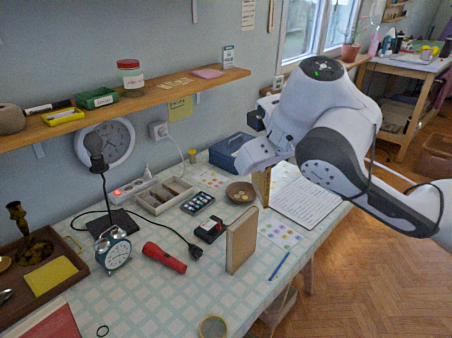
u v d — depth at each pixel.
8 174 0.986
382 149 3.228
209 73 1.304
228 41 1.504
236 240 0.895
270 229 1.132
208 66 1.426
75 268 0.963
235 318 0.844
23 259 0.979
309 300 1.731
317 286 1.808
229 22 1.463
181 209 1.216
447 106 4.317
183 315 0.848
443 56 2.788
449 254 2.041
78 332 0.756
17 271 0.957
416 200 0.484
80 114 0.895
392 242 2.117
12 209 0.901
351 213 2.362
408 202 0.478
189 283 0.934
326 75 0.477
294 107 0.525
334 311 1.678
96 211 1.196
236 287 0.925
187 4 1.251
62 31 0.951
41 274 0.934
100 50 1.057
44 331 0.677
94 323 0.826
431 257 2.014
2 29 0.850
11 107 0.791
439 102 2.645
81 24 0.983
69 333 0.734
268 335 1.420
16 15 0.860
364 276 1.875
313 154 0.464
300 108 0.520
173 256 1.019
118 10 1.053
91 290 0.909
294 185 1.361
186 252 1.034
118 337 0.796
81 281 0.935
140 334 0.803
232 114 1.742
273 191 1.331
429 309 1.707
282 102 0.546
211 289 0.918
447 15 4.283
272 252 1.041
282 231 1.125
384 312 1.681
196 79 1.253
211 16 1.367
